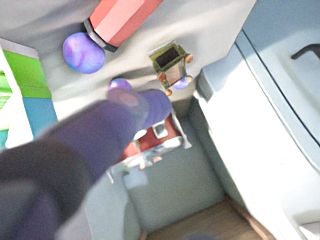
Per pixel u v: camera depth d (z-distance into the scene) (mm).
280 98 344
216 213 687
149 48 225
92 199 527
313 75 349
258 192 374
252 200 442
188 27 219
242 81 361
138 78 288
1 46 140
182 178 818
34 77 144
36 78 145
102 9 130
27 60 147
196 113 635
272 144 335
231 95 358
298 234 309
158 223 794
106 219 553
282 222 333
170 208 800
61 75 203
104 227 525
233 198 672
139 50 220
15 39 146
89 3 139
